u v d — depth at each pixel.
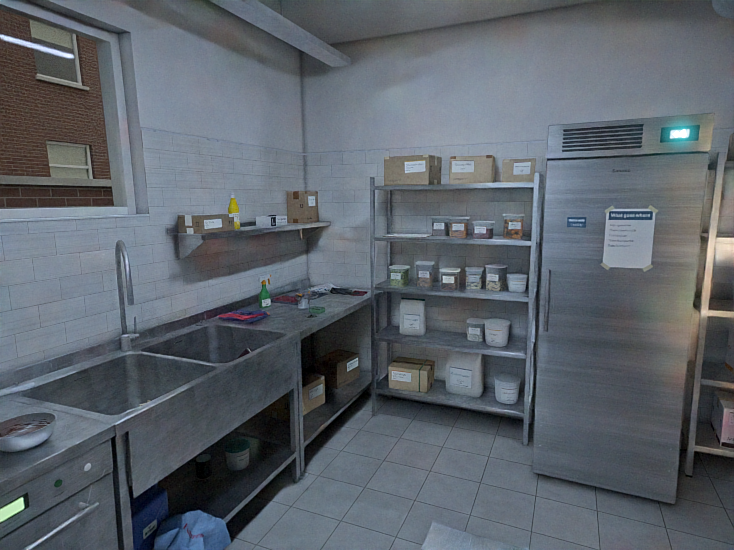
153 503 1.981
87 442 1.511
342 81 3.678
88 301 2.234
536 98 3.160
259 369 2.328
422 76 3.431
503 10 3.052
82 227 2.188
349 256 3.876
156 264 2.578
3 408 1.737
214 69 2.915
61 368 2.118
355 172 3.743
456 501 2.593
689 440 2.796
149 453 1.743
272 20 2.681
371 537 2.329
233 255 3.152
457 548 1.020
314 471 2.881
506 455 3.042
